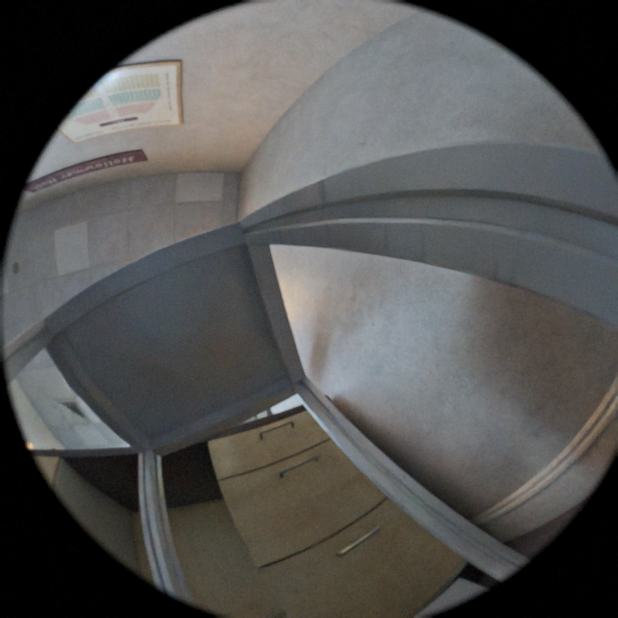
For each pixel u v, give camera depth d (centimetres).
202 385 33.8
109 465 27.5
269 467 45.5
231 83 44.9
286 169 86.9
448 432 36.9
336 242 9.6
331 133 53.6
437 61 14.7
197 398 33.8
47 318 9.7
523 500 14.4
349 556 21.0
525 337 22.7
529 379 21.7
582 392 11.7
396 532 26.1
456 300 34.3
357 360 63.9
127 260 148.8
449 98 19.6
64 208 67.4
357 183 6.8
